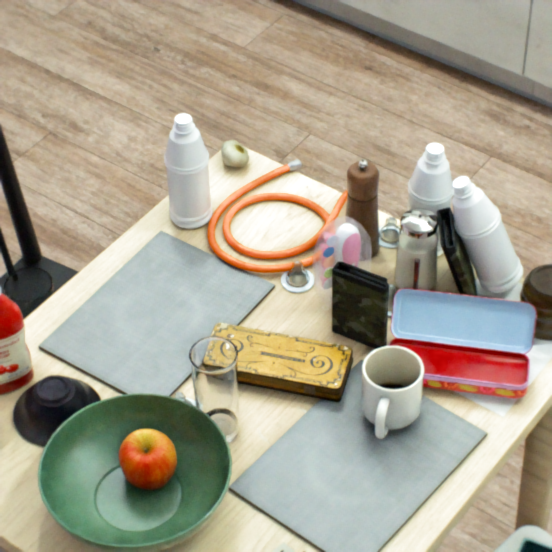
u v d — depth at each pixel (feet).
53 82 12.683
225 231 7.837
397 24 12.519
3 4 13.469
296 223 7.920
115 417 6.860
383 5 12.487
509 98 12.418
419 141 12.067
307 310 7.487
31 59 12.907
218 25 13.190
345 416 6.992
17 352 7.010
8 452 6.910
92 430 6.827
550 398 7.089
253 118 12.306
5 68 12.828
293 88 12.564
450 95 12.459
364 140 12.089
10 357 7.003
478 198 7.176
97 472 6.777
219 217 7.938
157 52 12.940
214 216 7.913
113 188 11.753
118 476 6.775
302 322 7.432
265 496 6.687
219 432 6.674
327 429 6.941
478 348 7.178
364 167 7.358
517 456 9.874
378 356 6.877
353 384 7.124
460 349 7.203
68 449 6.753
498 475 9.771
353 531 6.549
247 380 7.118
